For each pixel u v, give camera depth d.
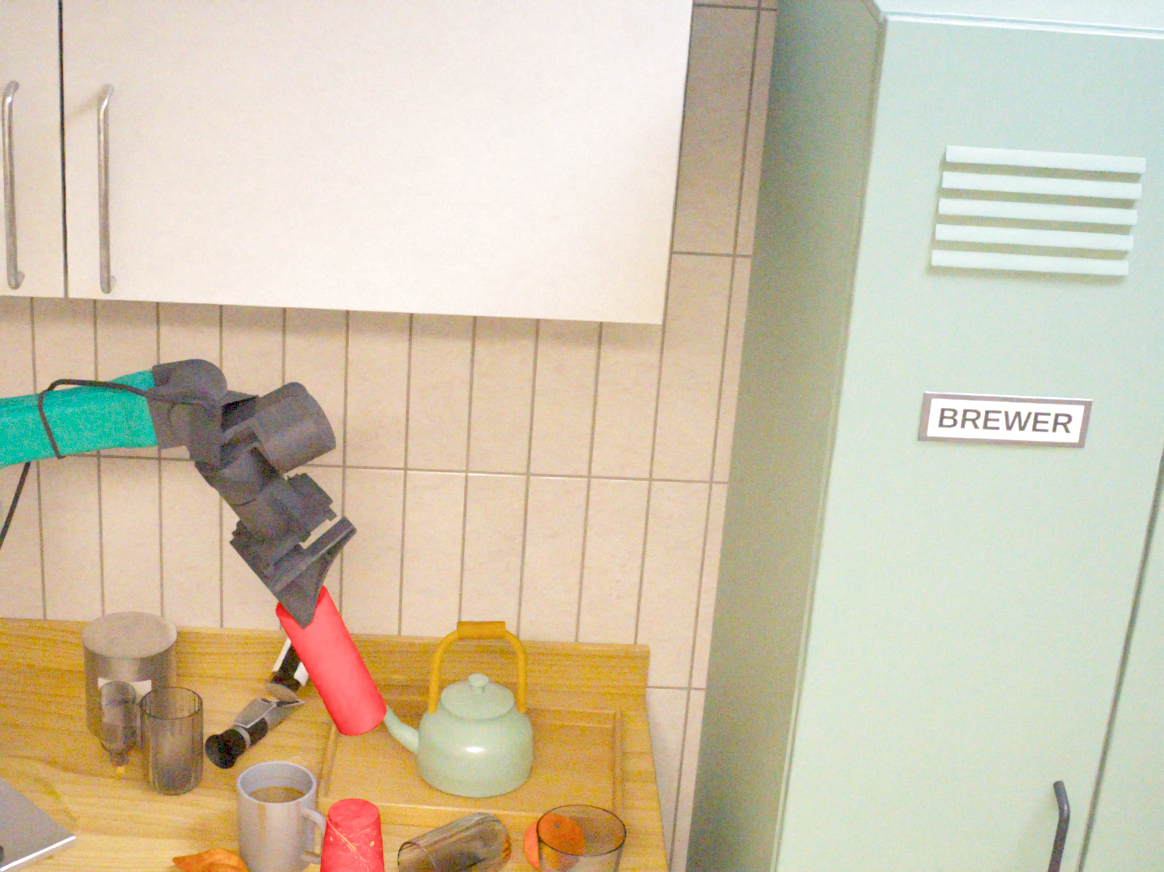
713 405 2.388
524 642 2.494
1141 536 1.855
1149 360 1.785
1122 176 1.717
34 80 1.883
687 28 1.886
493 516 2.435
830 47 1.881
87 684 2.343
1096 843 1.989
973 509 1.837
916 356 1.777
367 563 2.454
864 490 1.826
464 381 2.366
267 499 2.014
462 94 1.904
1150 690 1.921
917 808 1.964
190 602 2.468
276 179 1.930
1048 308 1.763
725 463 2.418
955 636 1.889
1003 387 1.791
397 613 2.483
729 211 2.295
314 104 1.902
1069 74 1.681
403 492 2.420
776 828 1.986
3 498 2.405
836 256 1.814
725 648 2.380
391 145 1.921
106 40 1.871
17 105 1.892
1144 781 1.962
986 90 1.684
